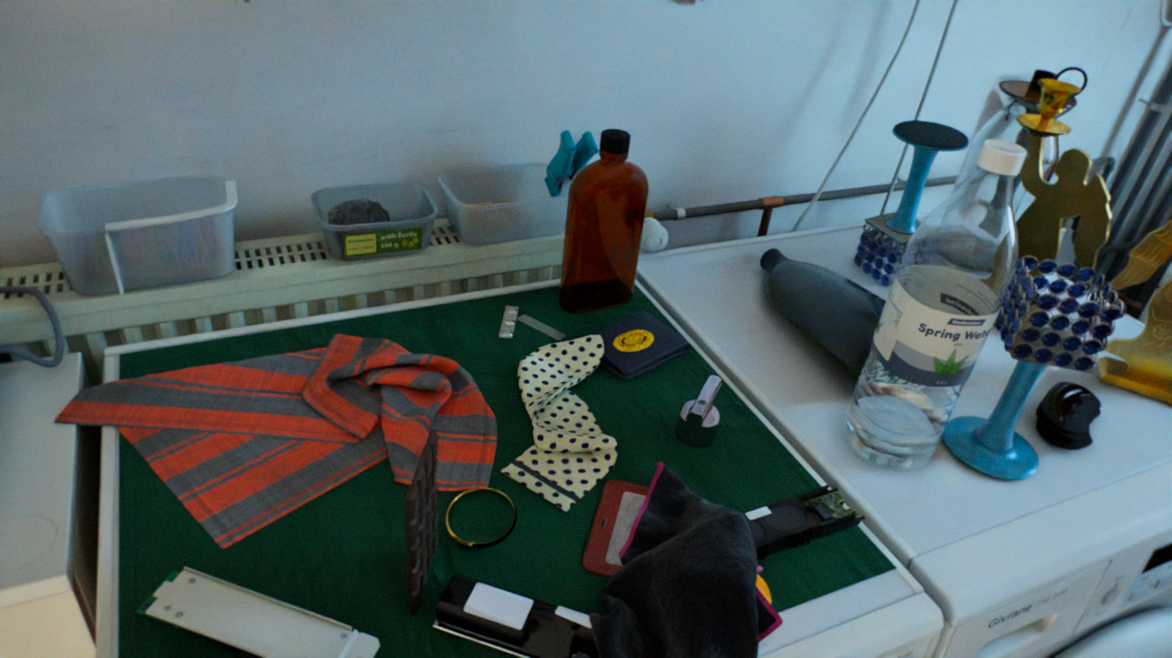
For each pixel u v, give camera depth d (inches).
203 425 28.84
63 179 32.15
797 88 45.37
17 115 30.31
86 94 30.88
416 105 36.60
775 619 22.43
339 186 37.16
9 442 27.35
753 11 41.41
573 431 30.43
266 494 26.53
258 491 26.60
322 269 34.53
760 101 44.77
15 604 23.37
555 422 30.82
